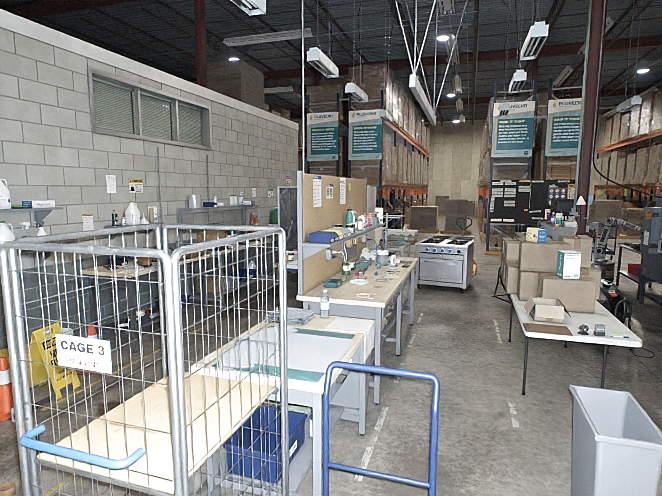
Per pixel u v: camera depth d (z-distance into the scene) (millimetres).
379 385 3576
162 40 12071
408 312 5726
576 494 2198
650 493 1804
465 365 4415
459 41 13227
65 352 1326
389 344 5012
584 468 2047
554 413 3468
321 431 2155
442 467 2792
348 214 4676
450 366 4389
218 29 12235
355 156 13201
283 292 1909
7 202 3808
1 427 3257
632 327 5639
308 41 13190
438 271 7594
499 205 12117
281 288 1902
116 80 5166
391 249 5857
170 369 1207
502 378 4111
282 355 1943
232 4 10559
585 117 7023
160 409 1783
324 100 13507
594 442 1885
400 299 4577
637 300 7018
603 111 24916
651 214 5582
